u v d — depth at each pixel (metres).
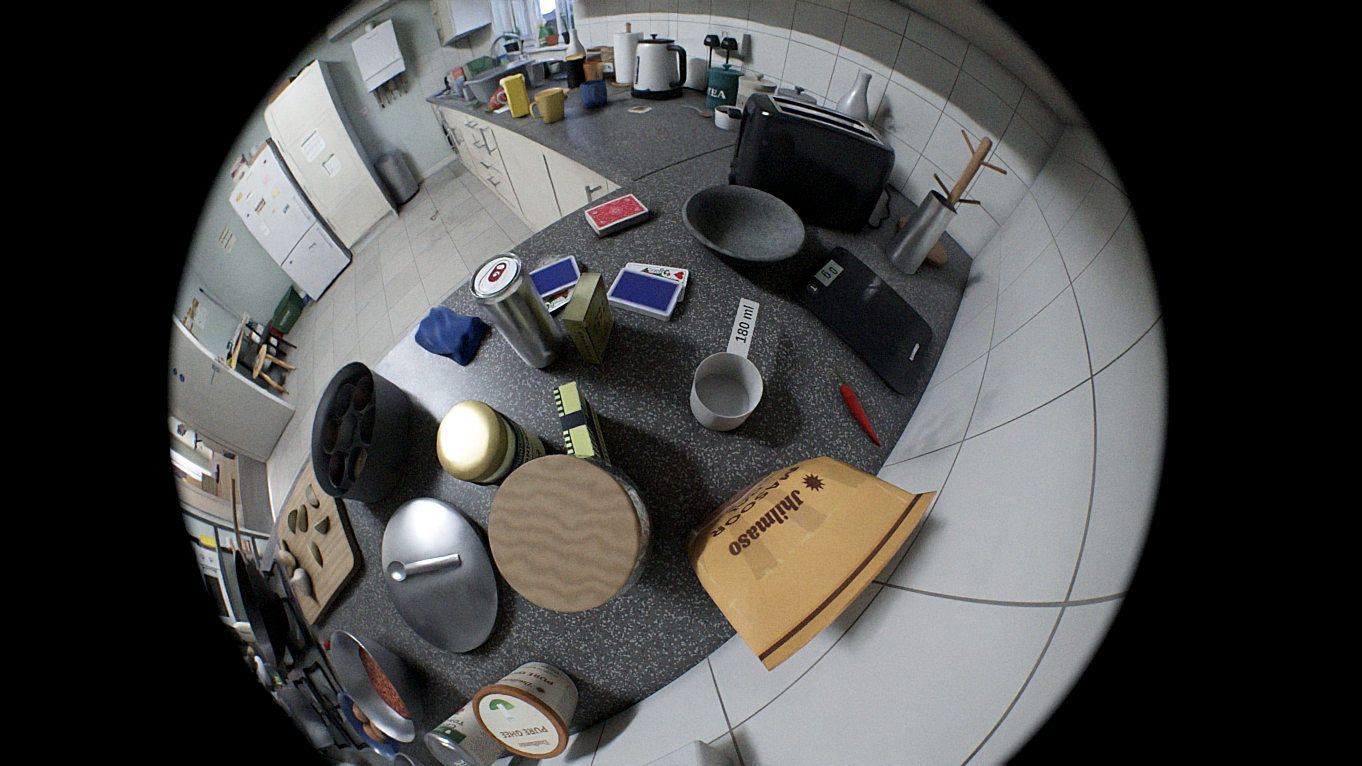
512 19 0.907
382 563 0.251
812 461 0.193
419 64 1.028
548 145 0.639
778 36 0.427
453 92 1.188
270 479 0.999
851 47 0.330
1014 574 0.063
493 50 0.870
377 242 1.846
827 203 0.422
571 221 0.469
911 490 0.227
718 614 0.273
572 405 0.256
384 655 0.172
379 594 0.246
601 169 0.559
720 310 0.402
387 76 0.804
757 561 0.153
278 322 1.341
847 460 0.331
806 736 0.083
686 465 0.331
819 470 0.184
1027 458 0.102
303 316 1.600
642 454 0.335
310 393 1.302
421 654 0.222
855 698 0.088
